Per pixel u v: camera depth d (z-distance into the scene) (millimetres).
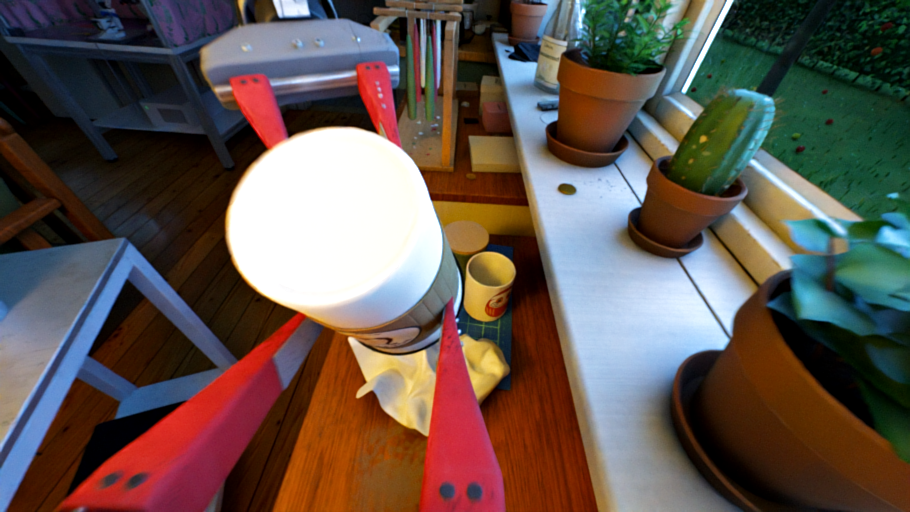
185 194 1925
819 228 127
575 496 371
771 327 142
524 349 502
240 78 222
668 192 287
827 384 152
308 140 115
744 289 304
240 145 2392
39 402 428
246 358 137
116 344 1228
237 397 119
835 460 123
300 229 106
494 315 509
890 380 122
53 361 453
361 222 107
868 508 134
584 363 239
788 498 164
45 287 537
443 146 719
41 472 936
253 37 231
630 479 188
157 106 1949
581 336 256
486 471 93
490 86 958
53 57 2145
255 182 111
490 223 759
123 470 93
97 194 1875
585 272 308
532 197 401
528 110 607
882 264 129
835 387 151
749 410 156
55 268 567
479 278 548
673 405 207
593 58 413
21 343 466
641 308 280
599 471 193
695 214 286
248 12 286
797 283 129
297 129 2640
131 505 85
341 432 403
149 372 1160
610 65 375
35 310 505
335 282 100
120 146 2277
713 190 279
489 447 101
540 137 523
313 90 260
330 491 360
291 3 237
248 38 229
